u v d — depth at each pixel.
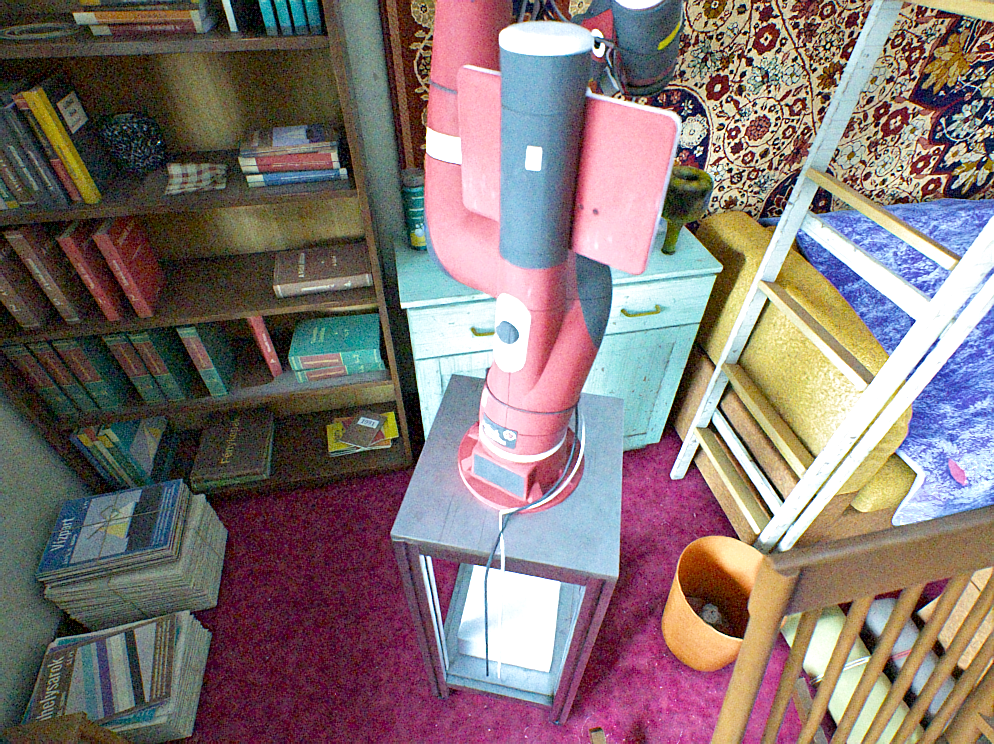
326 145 1.106
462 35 0.602
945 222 1.607
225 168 1.145
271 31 0.920
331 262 1.353
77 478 1.510
